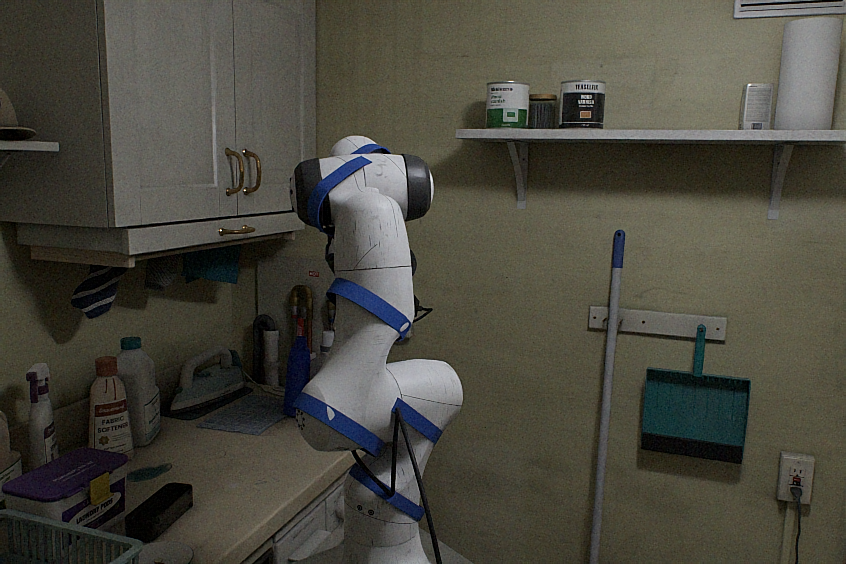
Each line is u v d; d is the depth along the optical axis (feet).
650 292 5.968
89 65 4.379
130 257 4.715
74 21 4.368
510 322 6.442
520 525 6.710
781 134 4.767
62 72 4.462
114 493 4.312
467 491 6.853
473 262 6.481
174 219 5.018
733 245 5.686
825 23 4.722
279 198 6.295
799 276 5.551
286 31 6.196
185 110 5.042
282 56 6.167
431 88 6.373
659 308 5.962
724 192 5.650
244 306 7.446
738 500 5.971
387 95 6.531
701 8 5.511
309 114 6.673
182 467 5.215
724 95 5.546
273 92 6.079
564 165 6.061
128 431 5.282
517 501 6.684
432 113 6.405
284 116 6.273
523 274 6.332
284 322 7.242
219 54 5.346
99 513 4.210
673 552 6.233
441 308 6.661
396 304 3.133
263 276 7.248
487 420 6.667
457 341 6.654
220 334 7.353
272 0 5.956
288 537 4.897
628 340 6.093
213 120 5.369
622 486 6.305
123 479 4.374
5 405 5.032
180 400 6.277
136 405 5.486
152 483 4.946
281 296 7.208
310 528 5.196
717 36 5.501
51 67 4.487
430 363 3.365
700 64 5.572
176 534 4.278
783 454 5.709
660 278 5.923
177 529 4.336
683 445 5.871
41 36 4.477
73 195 4.582
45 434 4.832
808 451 5.720
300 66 6.492
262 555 4.626
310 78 6.638
